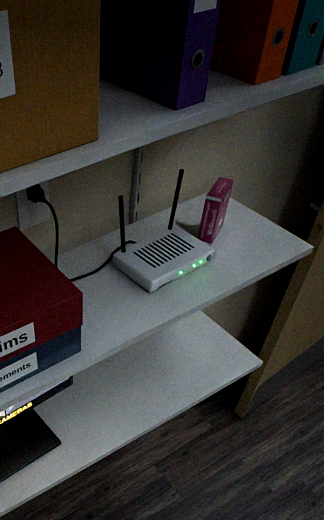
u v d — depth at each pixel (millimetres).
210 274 1016
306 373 2236
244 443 2035
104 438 1248
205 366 1367
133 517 1877
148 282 974
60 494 1970
